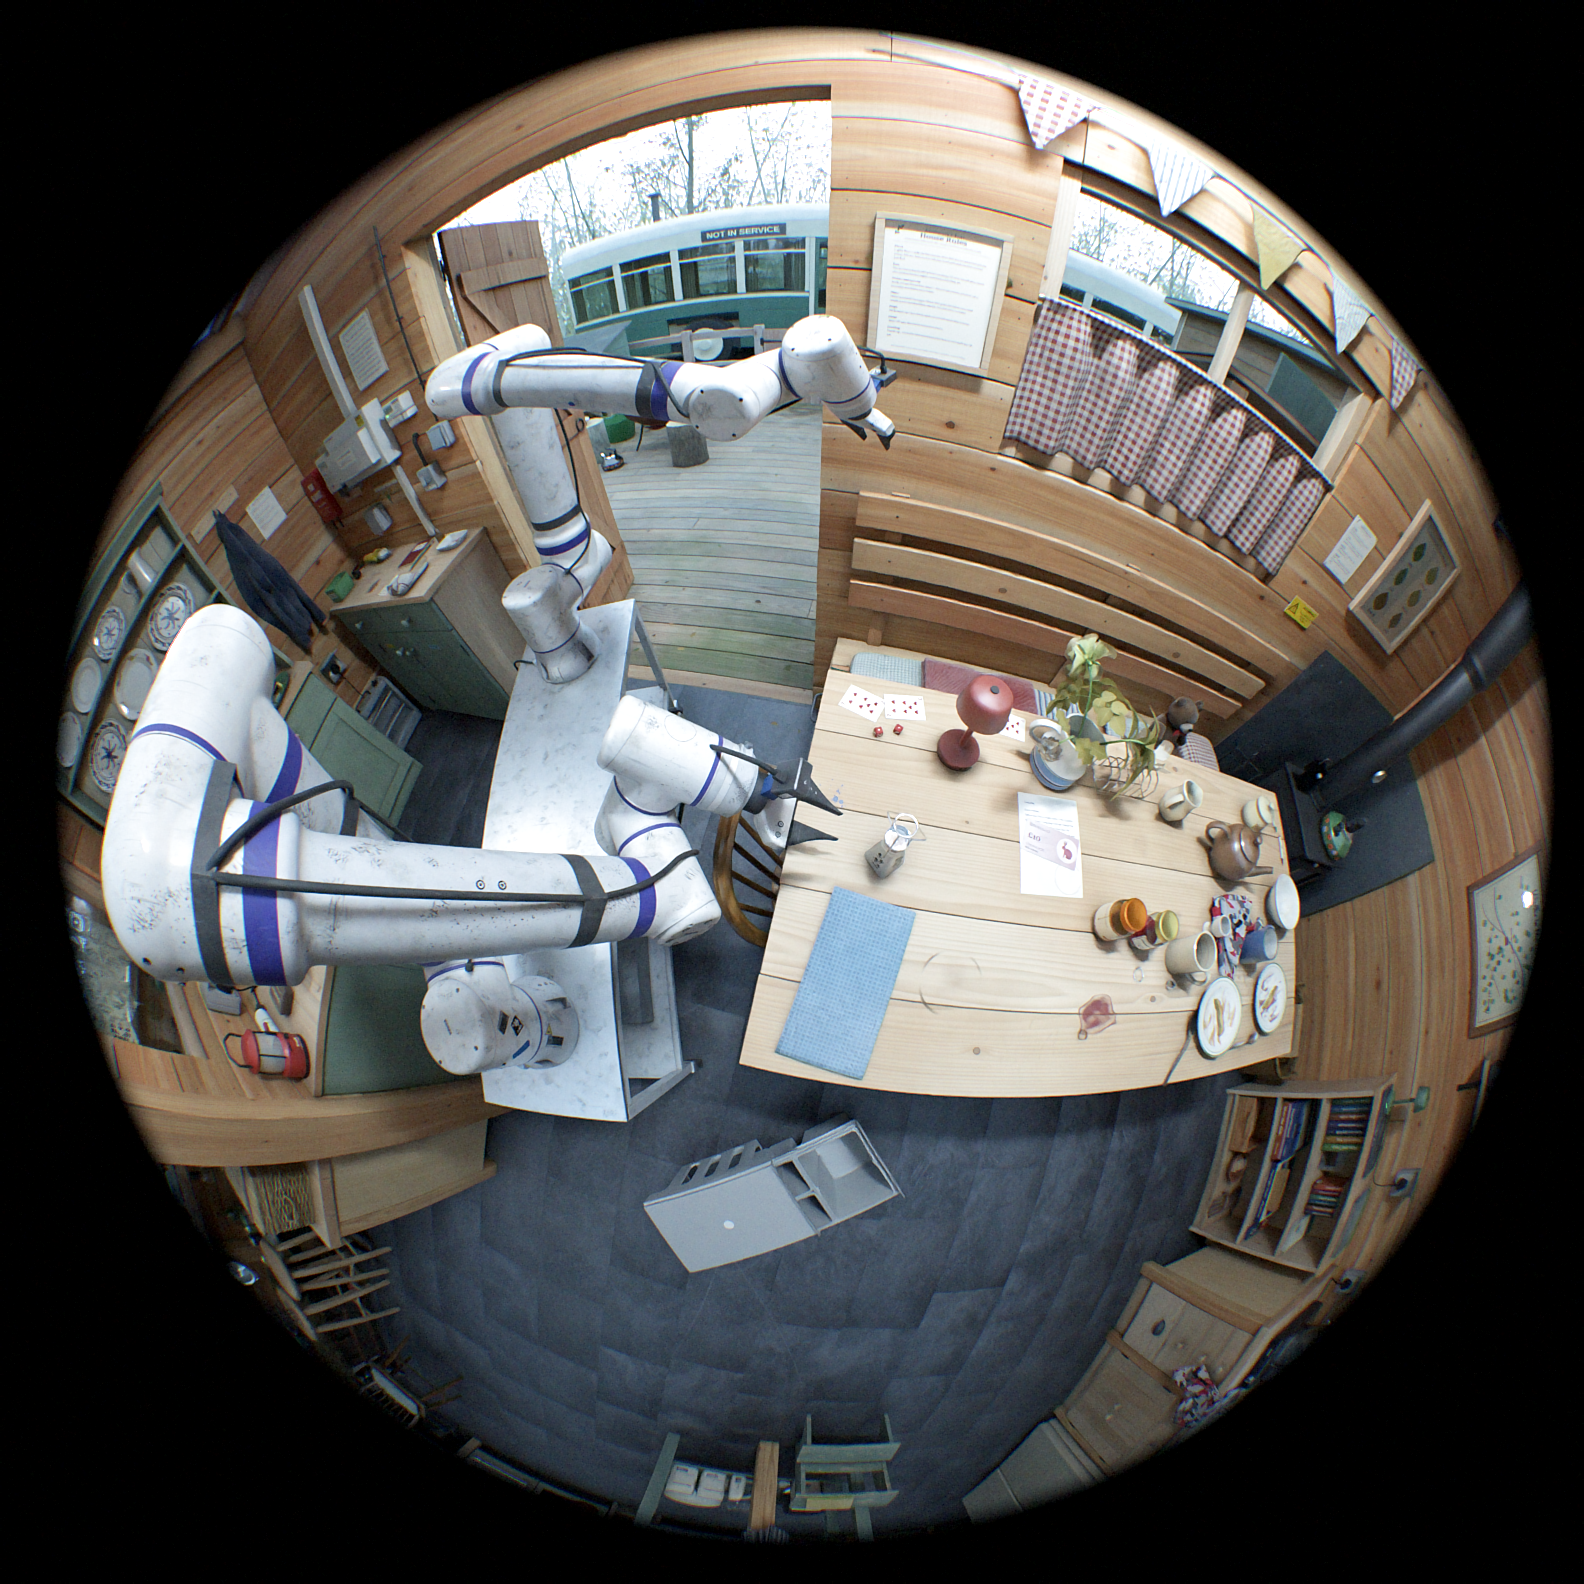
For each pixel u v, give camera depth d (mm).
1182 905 707
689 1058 1232
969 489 817
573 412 1170
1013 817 798
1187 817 795
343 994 514
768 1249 745
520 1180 949
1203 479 533
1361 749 635
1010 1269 812
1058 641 1108
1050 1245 841
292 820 145
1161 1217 784
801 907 728
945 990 666
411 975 747
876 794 817
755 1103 1173
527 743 981
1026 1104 1138
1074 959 677
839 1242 934
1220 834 712
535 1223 866
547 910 330
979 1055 614
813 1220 834
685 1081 1197
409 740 1750
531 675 1078
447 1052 431
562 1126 1082
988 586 1019
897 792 819
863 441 772
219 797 88
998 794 819
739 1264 882
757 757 1699
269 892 110
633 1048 1054
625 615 1165
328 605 1081
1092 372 476
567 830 886
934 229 288
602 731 994
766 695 1826
